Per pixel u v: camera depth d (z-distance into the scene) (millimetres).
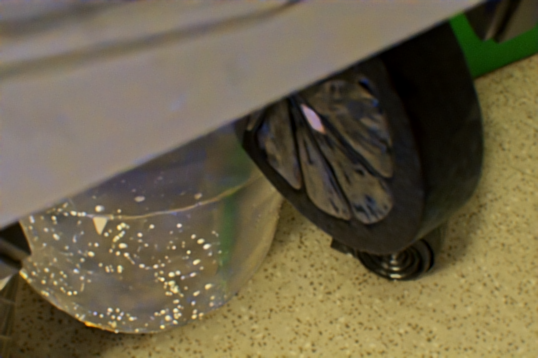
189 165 172
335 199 155
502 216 656
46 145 71
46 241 206
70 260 210
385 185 140
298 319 577
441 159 132
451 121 130
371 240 153
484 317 606
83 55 61
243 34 68
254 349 560
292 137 156
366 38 80
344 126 141
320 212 162
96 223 192
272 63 76
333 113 142
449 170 134
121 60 63
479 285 619
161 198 181
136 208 183
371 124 135
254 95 81
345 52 81
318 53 78
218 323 564
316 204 162
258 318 572
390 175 138
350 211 153
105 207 182
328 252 609
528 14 145
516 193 671
